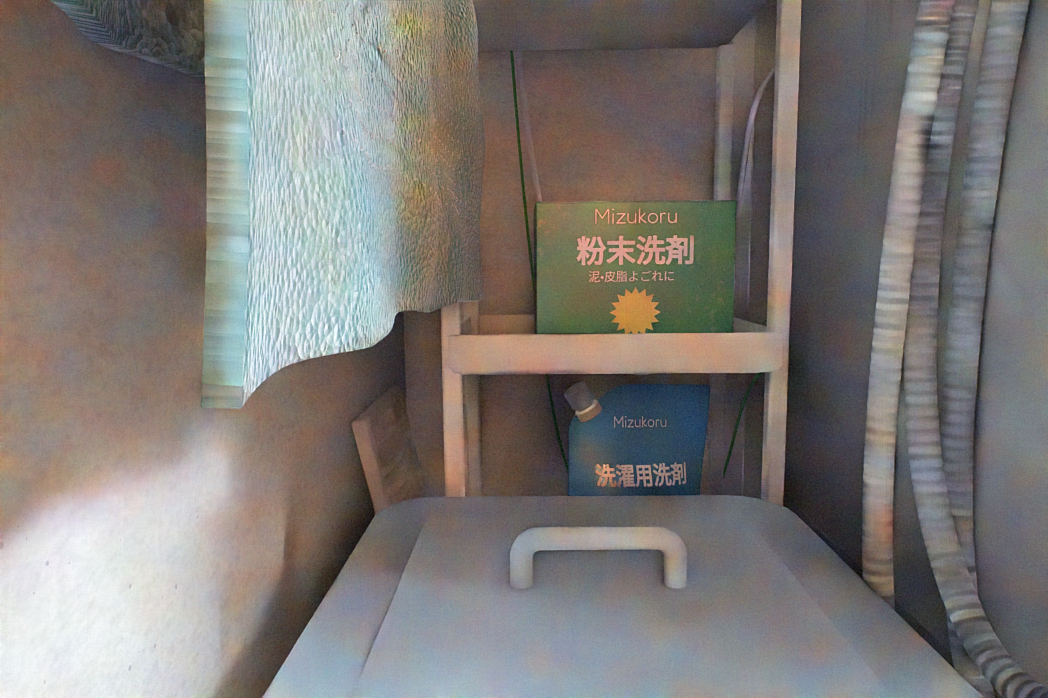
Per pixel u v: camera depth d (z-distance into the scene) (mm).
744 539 421
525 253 770
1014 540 368
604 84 747
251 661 358
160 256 274
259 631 369
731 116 655
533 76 747
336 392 515
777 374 516
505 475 802
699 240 577
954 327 383
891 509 391
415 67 318
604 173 759
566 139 755
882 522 390
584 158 757
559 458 798
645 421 656
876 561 392
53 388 212
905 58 472
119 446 246
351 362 558
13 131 197
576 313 584
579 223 575
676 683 280
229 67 126
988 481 389
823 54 605
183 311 292
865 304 532
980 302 377
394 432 633
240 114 127
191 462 297
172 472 282
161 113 276
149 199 266
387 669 291
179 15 228
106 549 238
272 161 151
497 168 760
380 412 601
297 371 431
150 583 265
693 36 625
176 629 284
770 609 338
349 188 195
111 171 243
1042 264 346
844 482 571
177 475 286
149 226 266
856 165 545
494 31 606
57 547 214
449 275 432
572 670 289
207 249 129
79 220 225
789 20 486
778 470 525
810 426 640
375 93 251
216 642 319
